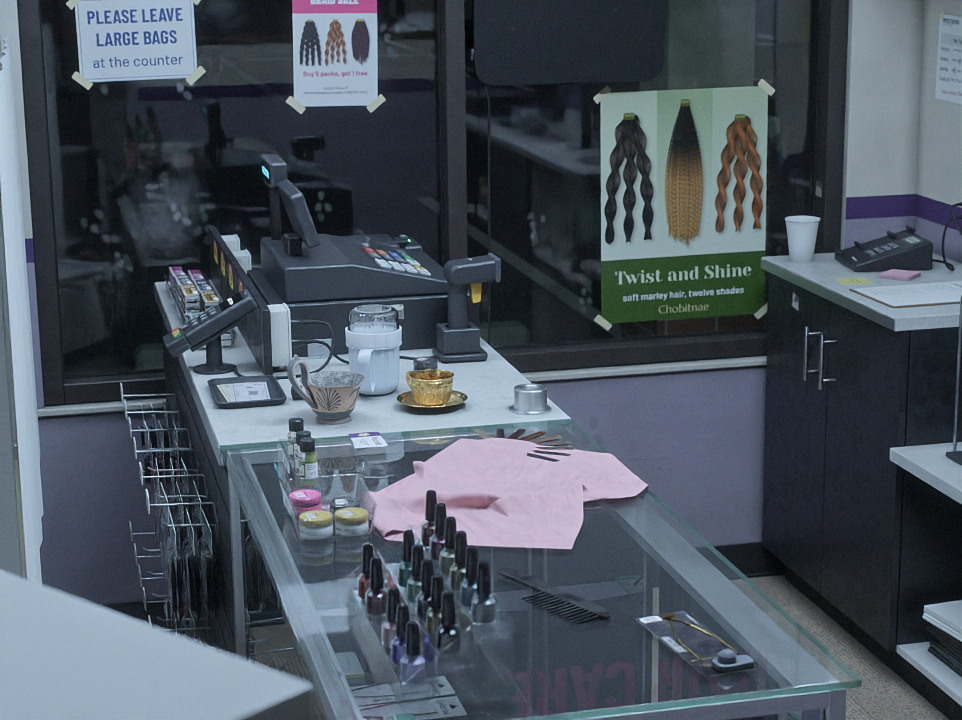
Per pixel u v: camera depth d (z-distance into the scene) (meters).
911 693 4.403
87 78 4.540
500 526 2.745
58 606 1.310
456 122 4.712
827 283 4.573
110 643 1.242
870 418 4.394
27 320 3.291
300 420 3.031
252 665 1.204
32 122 4.468
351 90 4.699
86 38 4.518
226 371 3.672
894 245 4.751
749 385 5.044
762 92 4.959
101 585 4.743
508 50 4.713
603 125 4.875
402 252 4.082
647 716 2.136
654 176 4.940
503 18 4.691
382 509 2.801
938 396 4.259
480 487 2.930
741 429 5.068
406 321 3.832
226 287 4.242
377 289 3.818
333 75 4.679
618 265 4.972
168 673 1.193
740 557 5.150
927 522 4.326
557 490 2.911
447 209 4.769
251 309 3.651
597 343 4.998
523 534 2.709
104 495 4.692
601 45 4.767
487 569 2.147
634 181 4.930
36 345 4.567
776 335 4.917
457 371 3.667
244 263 4.230
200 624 4.027
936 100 4.882
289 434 3.034
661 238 4.984
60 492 4.664
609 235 4.947
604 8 4.747
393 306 3.818
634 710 2.130
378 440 3.152
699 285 5.040
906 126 4.982
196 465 3.800
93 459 4.665
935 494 4.315
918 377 4.236
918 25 4.925
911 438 4.267
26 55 4.430
